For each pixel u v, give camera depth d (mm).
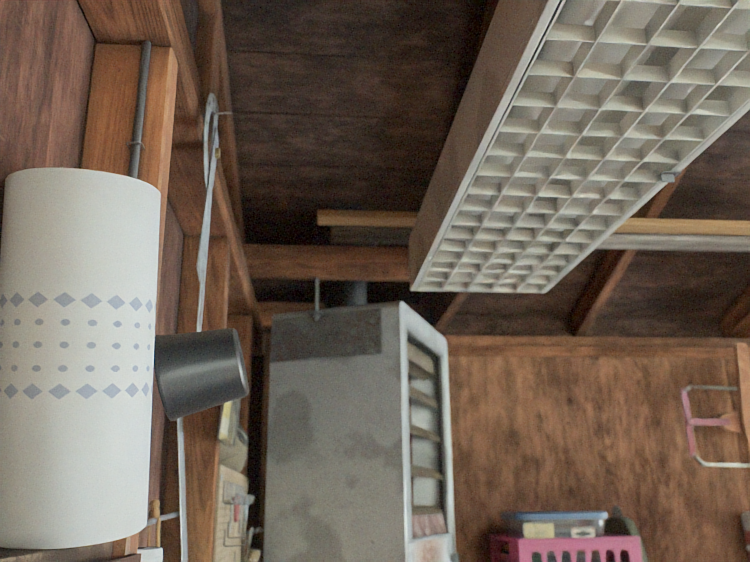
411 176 2077
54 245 527
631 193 1132
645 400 2565
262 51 1716
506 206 1175
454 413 2483
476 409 2495
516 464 2451
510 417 2499
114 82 797
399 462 1718
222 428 1245
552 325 2721
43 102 660
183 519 1203
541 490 2433
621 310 2720
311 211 2182
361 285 2144
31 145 634
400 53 1729
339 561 1697
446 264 1477
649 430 2533
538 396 2531
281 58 1726
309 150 1975
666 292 2632
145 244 571
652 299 2667
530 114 943
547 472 2453
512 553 2111
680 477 2493
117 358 540
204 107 1059
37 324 520
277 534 1766
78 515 512
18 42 602
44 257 526
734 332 2715
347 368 1831
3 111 576
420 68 1767
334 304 2111
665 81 816
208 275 1368
